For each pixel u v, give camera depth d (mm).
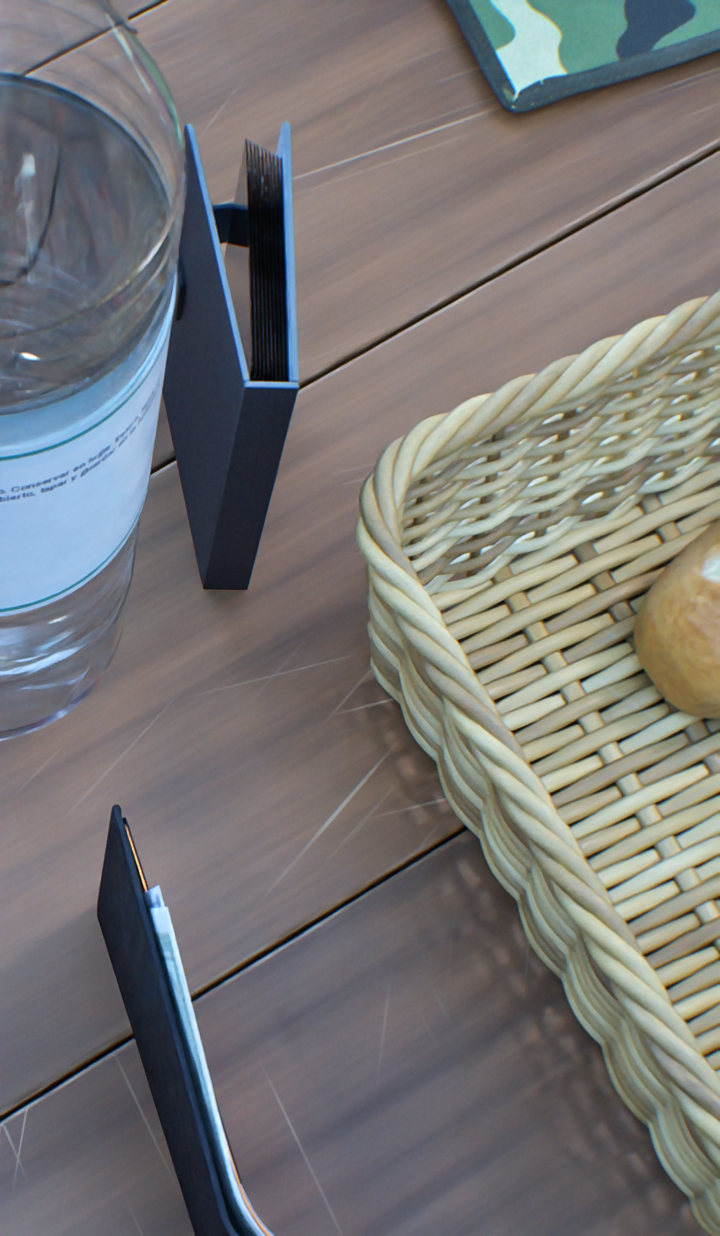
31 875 661
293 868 663
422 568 664
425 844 666
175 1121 595
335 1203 629
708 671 649
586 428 648
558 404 629
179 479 707
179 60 761
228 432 614
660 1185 631
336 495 705
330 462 709
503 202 743
